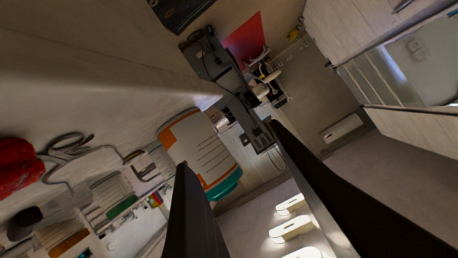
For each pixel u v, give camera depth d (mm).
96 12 239
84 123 176
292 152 61
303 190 69
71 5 205
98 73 147
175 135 351
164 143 366
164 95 234
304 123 4754
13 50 103
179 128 350
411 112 2045
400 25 1515
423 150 2790
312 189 52
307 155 58
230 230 4240
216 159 356
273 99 4329
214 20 1811
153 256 3057
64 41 167
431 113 1829
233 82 1914
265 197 4672
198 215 69
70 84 124
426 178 2326
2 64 94
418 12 1311
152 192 3713
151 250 3124
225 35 2221
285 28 3369
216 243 73
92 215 2681
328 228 59
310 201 66
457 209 1805
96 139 227
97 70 148
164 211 4454
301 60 4594
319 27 2790
